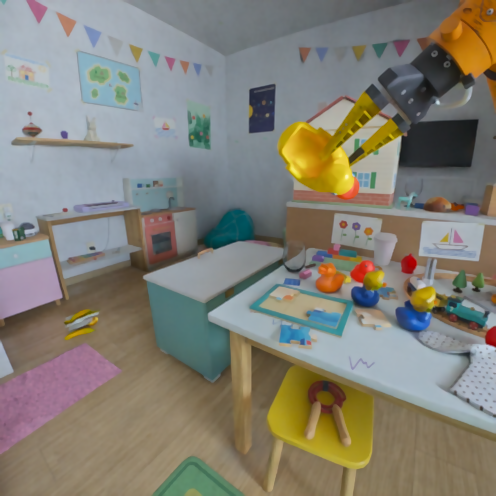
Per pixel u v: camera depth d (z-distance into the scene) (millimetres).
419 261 970
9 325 1480
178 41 2594
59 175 1916
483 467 692
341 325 556
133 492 663
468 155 2006
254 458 777
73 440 805
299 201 1237
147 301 1849
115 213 2344
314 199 1189
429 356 458
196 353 1089
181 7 2173
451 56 228
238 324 583
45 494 631
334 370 453
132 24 2133
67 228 2041
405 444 797
